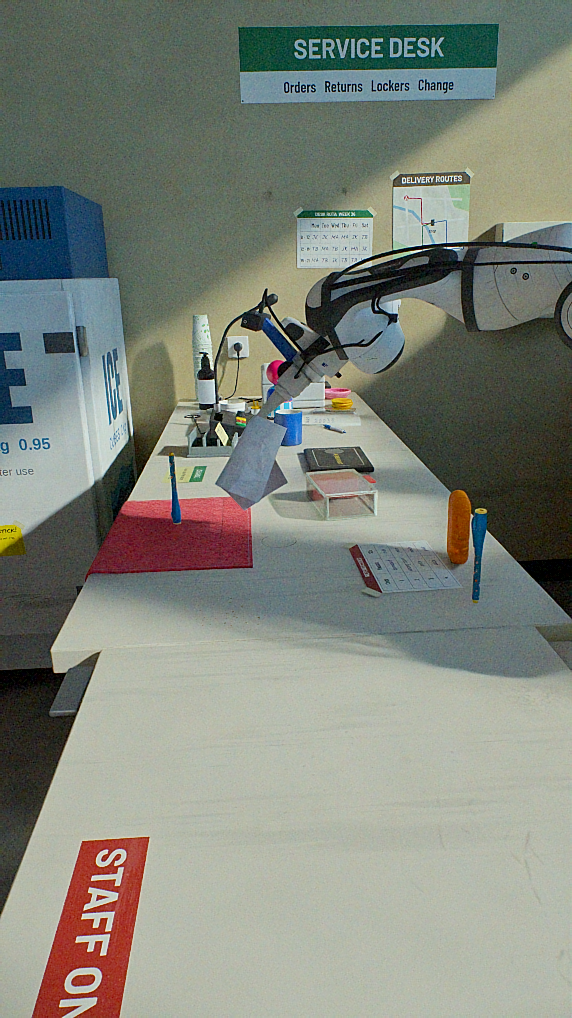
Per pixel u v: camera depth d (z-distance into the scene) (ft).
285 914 1.802
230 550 4.167
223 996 1.602
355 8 8.296
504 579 3.704
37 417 7.094
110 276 9.068
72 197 7.115
